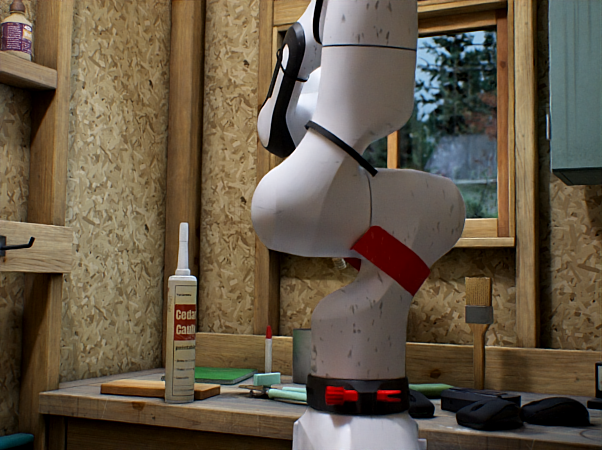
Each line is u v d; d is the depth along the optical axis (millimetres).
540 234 1684
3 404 1490
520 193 1646
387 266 913
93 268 1726
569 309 1647
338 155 902
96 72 1750
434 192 938
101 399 1418
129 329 1834
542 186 1690
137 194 1872
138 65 1887
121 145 1823
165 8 1992
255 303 1887
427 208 928
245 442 1328
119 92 1821
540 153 1697
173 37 2003
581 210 1653
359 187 918
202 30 2073
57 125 1543
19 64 1458
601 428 1193
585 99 1388
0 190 1495
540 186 1692
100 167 1755
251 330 1958
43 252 1475
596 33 1390
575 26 1406
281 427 1264
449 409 1332
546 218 1681
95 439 1458
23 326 1534
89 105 1727
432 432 1161
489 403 1197
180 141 1969
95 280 1731
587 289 1635
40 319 1517
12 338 1514
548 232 1677
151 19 1938
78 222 1687
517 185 1650
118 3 1825
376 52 890
